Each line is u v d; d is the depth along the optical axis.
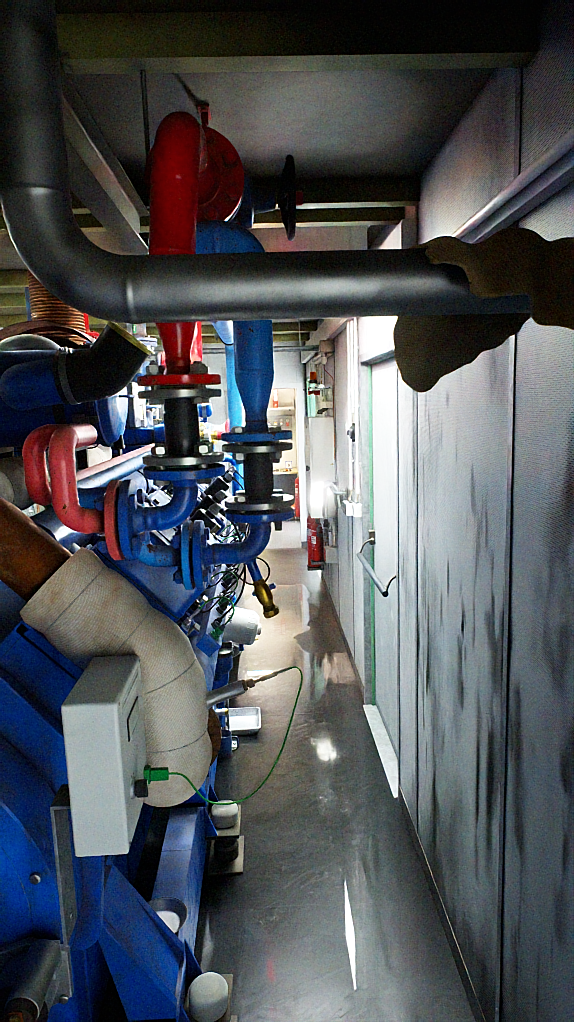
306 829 2.840
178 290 0.805
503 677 1.599
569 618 1.244
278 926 2.319
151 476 1.070
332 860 2.643
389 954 2.187
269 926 2.320
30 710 1.347
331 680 4.344
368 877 2.542
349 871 2.578
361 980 2.092
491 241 0.825
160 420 7.980
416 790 2.632
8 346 2.541
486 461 1.671
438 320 0.930
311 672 4.482
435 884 2.380
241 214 1.422
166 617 1.202
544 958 1.424
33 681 1.378
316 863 2.629
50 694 1.384
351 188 2.219
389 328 2.835
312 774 3.257
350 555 4.439
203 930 2.312
